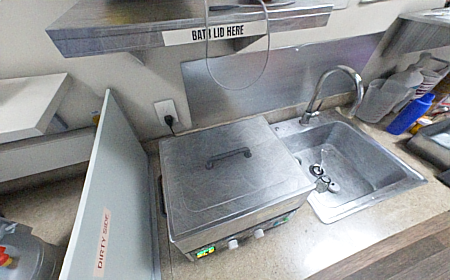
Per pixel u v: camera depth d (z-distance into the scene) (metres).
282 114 0.933
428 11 0.771
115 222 0.374
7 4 0.388
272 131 0.559
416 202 0.657
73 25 0.225
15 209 0.648
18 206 0.655
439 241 1.371
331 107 1.047
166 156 0.489
